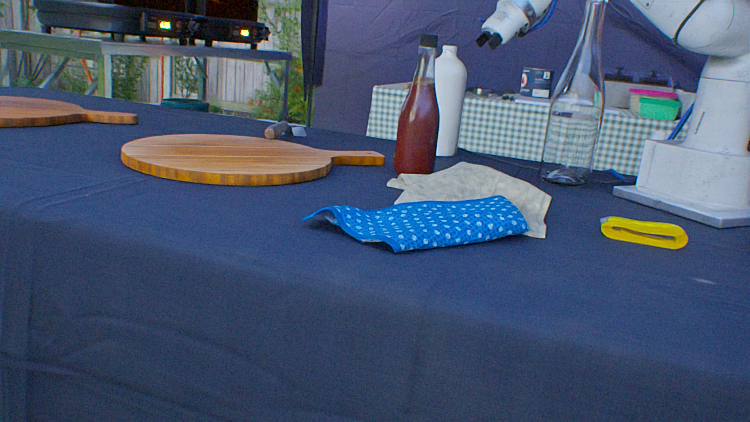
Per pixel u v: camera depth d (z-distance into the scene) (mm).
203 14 2864
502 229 639
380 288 506
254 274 535
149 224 596
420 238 591
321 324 521
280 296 529
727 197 847
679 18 784
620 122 2600
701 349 442
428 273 539
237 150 918
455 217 638
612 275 580
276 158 887
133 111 1323
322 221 661
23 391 634
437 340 489
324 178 867
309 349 528
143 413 600
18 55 6732
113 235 582
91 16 2396
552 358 461
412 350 499
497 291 513
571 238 691
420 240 590
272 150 946
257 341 544
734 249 712
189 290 560
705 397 430
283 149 963
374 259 560
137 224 592
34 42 2337
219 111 5583
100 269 590
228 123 1289
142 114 1296
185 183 763
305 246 577
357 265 541
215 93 6058
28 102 1190
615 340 451
